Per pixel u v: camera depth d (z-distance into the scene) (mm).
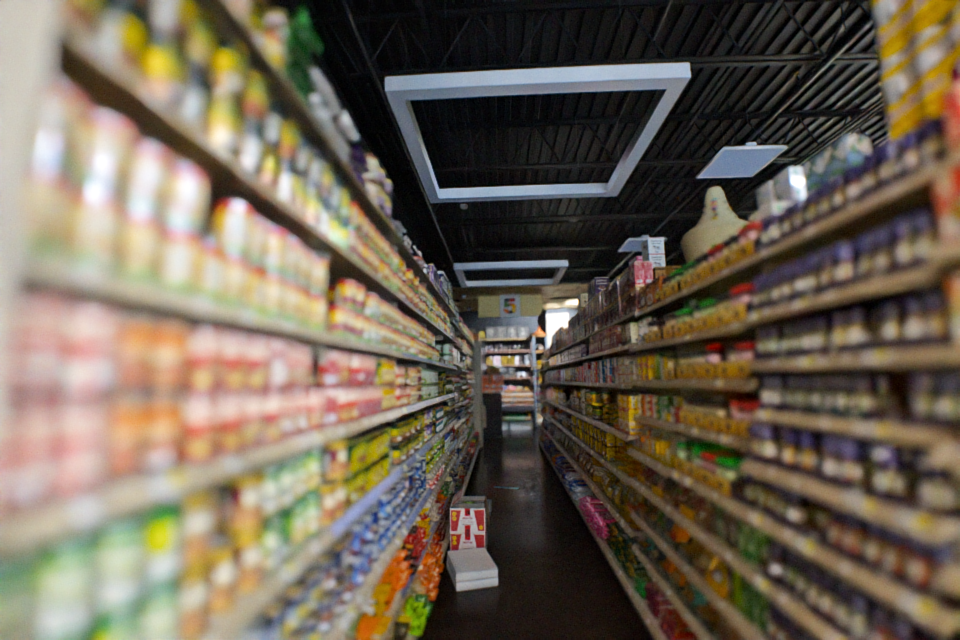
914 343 863
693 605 1829
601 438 3520
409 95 2889
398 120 3169
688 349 2117
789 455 1209
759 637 1326
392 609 1967
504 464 7190
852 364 993
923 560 808
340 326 1475
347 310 1504
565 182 6222
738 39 3587
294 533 1118
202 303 745
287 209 1037
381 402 1889
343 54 3745
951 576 725
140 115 673
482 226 8078
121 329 618
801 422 1188
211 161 823
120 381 610
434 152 5359
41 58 434
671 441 2356
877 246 967
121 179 599
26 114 420
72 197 534
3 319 398
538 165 4627
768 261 1507
